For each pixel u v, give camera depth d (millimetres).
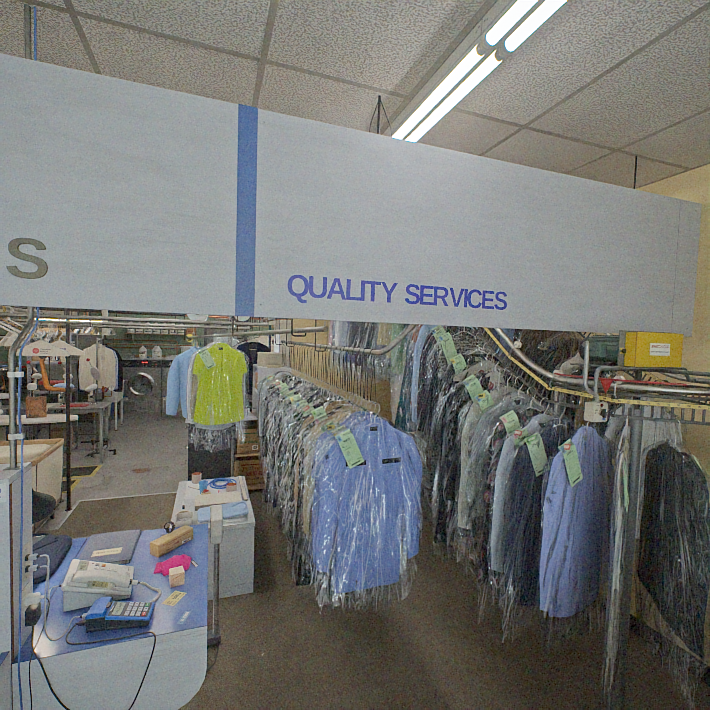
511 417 1862
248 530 2861
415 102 1698
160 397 8720
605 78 1561
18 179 1243
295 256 1540
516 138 2040
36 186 1259
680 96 1657
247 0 1249
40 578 1562
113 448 6332
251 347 5344
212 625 2559
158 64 1560
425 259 1724
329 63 1524
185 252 1411
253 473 4783
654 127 1898
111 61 1551
